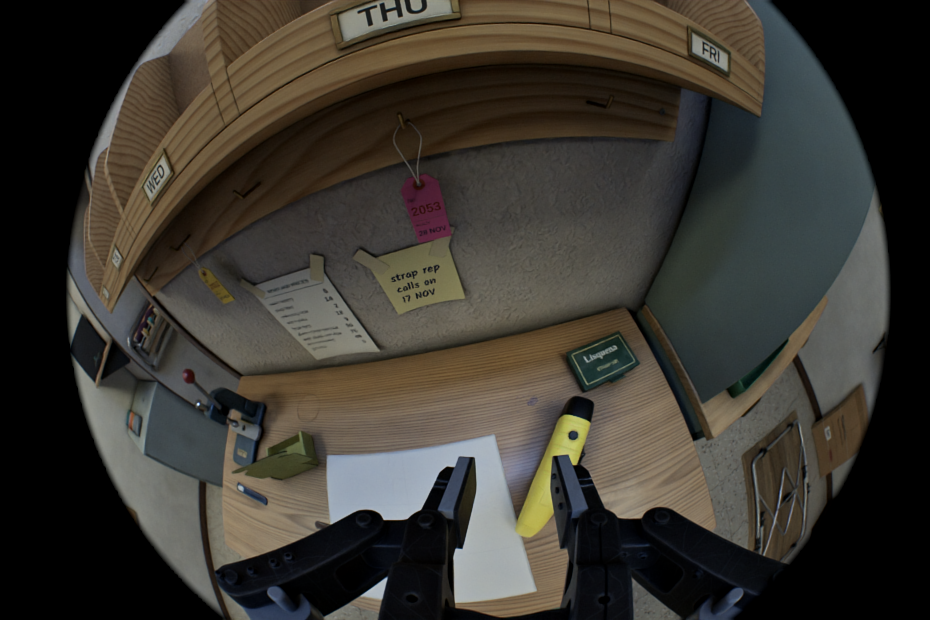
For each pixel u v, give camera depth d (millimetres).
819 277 75
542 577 172
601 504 55
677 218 307
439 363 423
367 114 154
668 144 215
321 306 324
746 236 179
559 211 278
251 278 260
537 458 297
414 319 383
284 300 300
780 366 250
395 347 434
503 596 156
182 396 603
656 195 273
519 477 282
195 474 463
